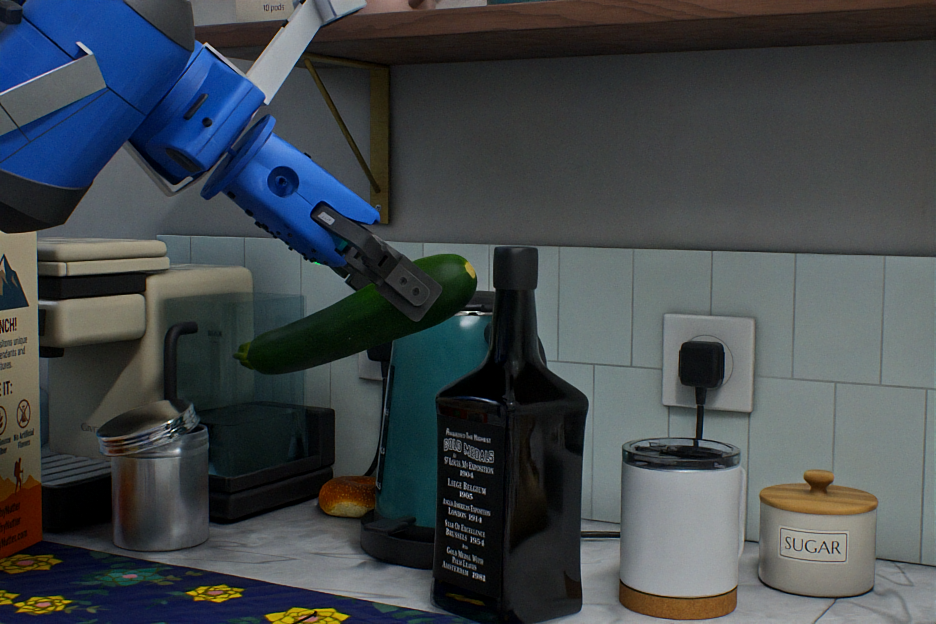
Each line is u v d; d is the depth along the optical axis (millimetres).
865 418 1137
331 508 1272
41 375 1623
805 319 1156
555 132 1269
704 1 982
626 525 996
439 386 1105
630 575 993
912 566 1119
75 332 1190
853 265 1133
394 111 1354
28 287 1139
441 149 1331
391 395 1142
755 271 1174
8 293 1109
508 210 1299
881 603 1017
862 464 1141
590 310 1254
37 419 1158
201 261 1477
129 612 977
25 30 776
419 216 1349
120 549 1153
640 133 1228
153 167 912
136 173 1527
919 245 1115
